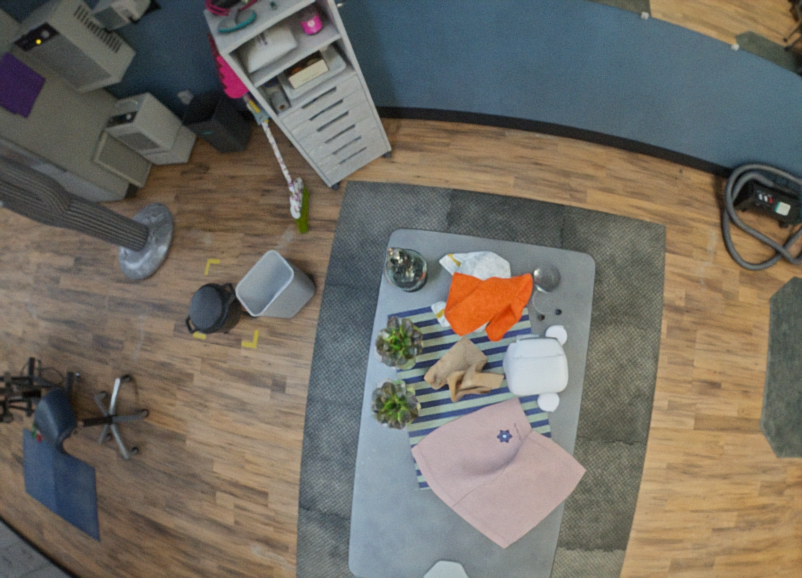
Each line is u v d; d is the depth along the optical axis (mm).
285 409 1708
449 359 838
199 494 1668
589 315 854
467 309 794
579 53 1210
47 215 1038
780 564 1645
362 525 816
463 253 863
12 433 1665
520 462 792
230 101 1623
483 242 865
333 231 1772
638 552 1662
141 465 1674
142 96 1322
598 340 1728
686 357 1734
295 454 1692
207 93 1463
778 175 1564
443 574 803
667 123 1511
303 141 1322
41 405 1138
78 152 1268
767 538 1660
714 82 1159
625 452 1690
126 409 1697
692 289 1759
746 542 1660
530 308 854
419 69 1425
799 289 1755
